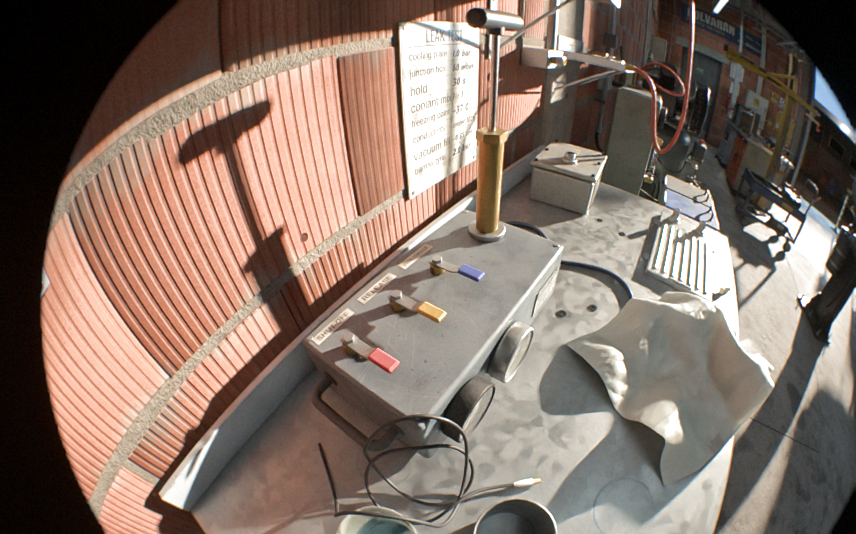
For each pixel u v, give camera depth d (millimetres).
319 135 322
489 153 369
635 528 285
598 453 356
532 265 424
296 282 392
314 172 343
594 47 1013
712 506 284
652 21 2726
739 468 1040
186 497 252
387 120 400
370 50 307
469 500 323
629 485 324
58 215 73
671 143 782
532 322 496
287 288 382
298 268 388
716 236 706
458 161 592
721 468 318
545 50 554
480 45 473
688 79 622
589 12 813
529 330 371
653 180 1353
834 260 1301
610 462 347
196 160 205
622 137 959
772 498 874
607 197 785
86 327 136
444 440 356
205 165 217
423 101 432
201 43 133
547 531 246
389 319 359
